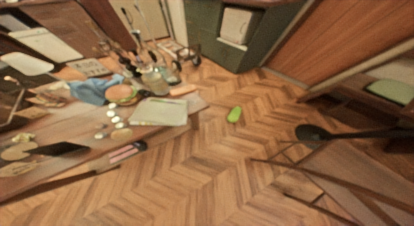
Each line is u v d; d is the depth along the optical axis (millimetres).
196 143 953
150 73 298
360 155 499
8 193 230
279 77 1496
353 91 785
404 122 902
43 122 342
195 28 1548
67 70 1764
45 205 721
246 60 1327
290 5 852
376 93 724
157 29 2256
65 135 311
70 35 1516
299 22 1029
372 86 750
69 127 328
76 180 548
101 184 785
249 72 1588
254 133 996
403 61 740
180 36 2010
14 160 249
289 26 1086
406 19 693
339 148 521
